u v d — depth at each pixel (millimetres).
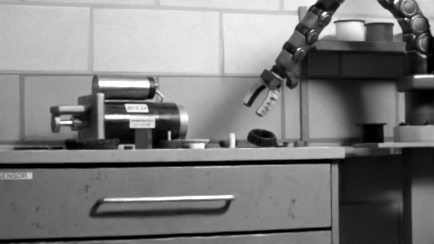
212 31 2896
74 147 2208
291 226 2313
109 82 2439
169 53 2843
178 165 2805
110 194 2164
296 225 2318
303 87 2971
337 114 3022
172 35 2850
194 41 2873
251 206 2281
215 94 2885
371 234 3033
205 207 2241
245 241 2269
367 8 3087
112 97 2454
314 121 2992
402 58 3118
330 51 2951
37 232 2099
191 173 2235
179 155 2213
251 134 2350
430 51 2592
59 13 2735
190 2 2878
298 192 2326
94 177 2154
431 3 3172
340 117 3025
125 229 2170
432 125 2555
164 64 2836
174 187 2218
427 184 2559
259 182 2292
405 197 2617
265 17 2960
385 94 3088
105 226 2154
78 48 2748
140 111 2453
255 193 2287
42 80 2706
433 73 2511
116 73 2784
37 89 2699
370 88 3070
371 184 3047
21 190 2093
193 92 2861
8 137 2660
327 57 3024
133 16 2813
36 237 2097
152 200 2157
